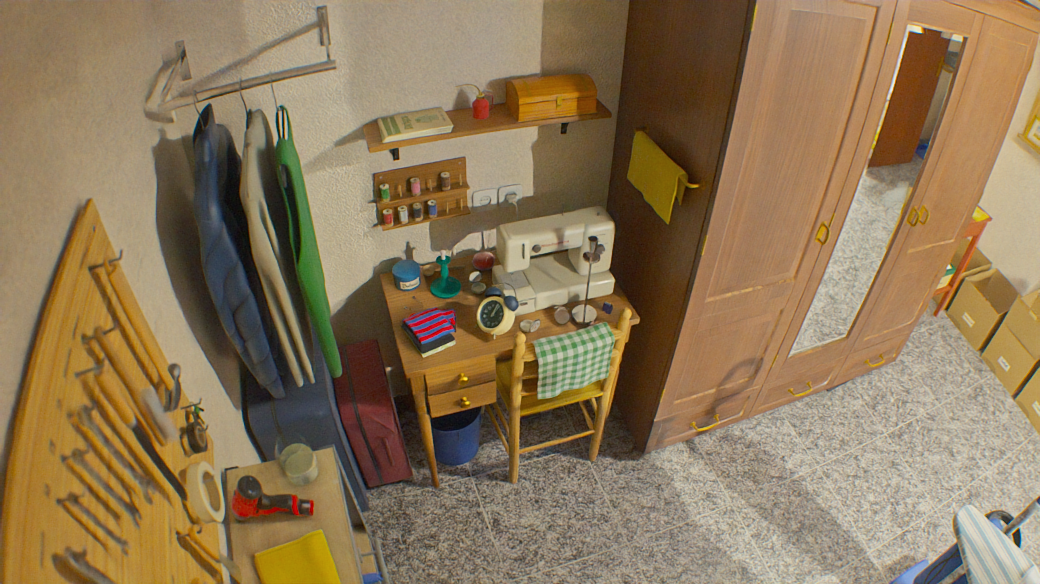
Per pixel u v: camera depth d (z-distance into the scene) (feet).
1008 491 7.465
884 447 8.181
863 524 7.302
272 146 4.867
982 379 9.134
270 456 5.876
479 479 7.820
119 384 2.593
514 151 6.354
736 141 4.637
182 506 3.076
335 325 7.181
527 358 5.879
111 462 2.283
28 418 1.624
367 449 6.858
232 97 4.830
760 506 7.571
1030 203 8.765
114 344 2.623
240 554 3.875
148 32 3.852
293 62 4.838
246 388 6.109
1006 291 9.776
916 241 6.710
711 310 6.113
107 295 2.626
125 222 3.244
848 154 5.163
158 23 4.033
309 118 5.289
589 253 5.821
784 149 4.868
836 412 8.651
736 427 8.464
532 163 6.538
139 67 3.645
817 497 7.636
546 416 8.545
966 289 9.643
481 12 5.123
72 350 2.116
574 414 8.581
